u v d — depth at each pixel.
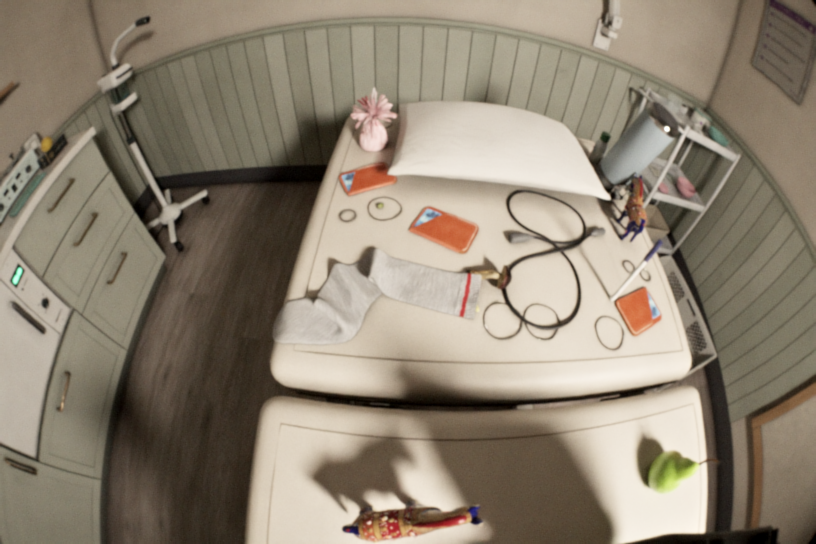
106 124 1.068
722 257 0.980
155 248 1.155
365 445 0.333
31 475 0.252
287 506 0.279
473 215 0.541
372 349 0.403
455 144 0.538
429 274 0.466
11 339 0.343
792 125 0.376
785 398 0.432
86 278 0.733
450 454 0.327
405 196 0.565
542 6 0.845
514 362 0.394
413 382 0.386
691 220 1.221
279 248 1.413
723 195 0.946
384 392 0.391
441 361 0.395
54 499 0.307
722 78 0.747
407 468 0.317
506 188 0.588
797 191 0.440
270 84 1.199
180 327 1.154
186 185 1.692
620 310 0.430
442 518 0.210
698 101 0.930
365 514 0.236
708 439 0.813
